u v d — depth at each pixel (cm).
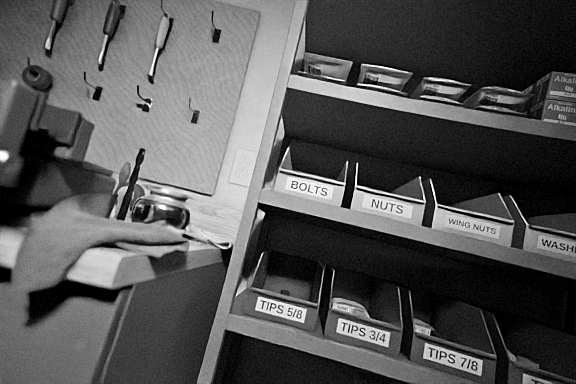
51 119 35.8
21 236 31.9
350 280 88.8
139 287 36.3
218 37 103.9
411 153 85.5
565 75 65.8
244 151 100.0
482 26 74.5
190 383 70.5
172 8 106.1
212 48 103.9
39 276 29.7
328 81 69.1
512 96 66.8
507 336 81.7
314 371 91.2
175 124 101.0
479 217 62.6
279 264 90.2
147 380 45.9
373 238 84.7
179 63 103.6
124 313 34.8
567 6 66.7
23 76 100.0
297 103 71.6
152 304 40.9
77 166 40.9
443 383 57.0
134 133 101.1
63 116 35.8
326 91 64.8
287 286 89.3
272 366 91.8
